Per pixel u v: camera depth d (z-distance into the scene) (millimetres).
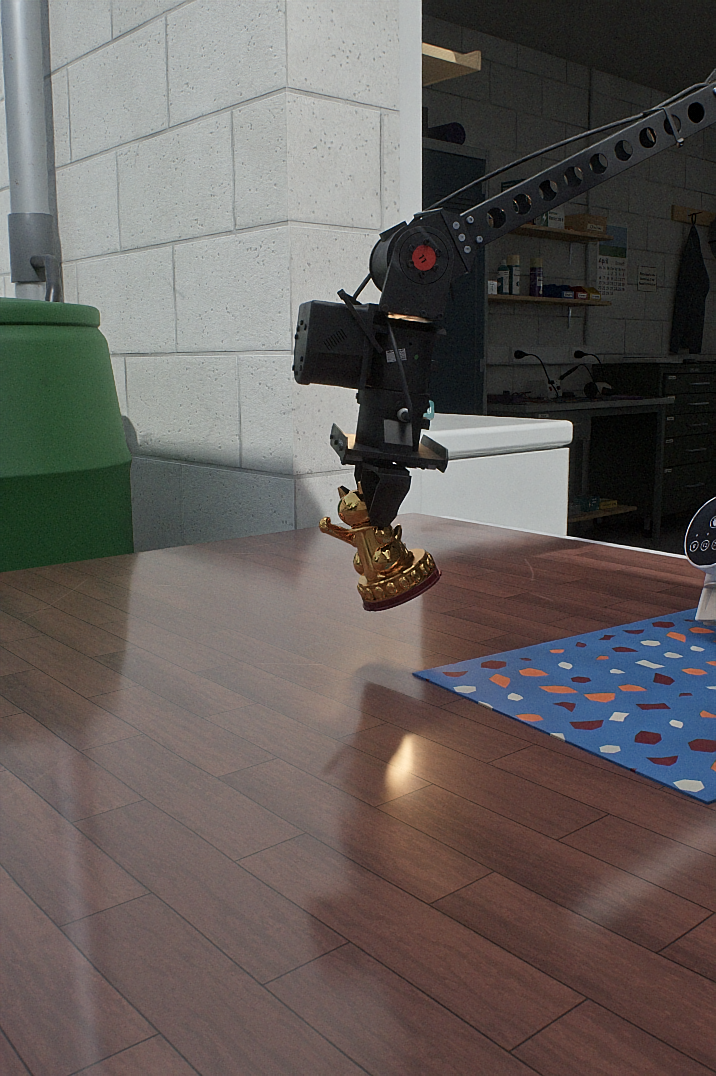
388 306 804
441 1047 380
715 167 6088
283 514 1626
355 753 669
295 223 1529
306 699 776
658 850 532
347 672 842
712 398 5492
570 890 493
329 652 899
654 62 5035
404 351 826
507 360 4932
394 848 538
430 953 442
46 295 1861
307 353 806
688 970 425
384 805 591
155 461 1921
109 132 1898
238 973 428
